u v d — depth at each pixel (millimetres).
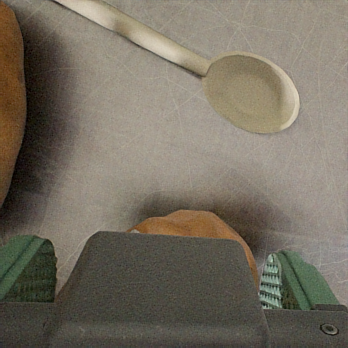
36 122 208
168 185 213
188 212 172
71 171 212
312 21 201
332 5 200
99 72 205
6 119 171
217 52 203
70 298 64
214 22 201
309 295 133
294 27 202
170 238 89
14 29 176
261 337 64
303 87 206
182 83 206
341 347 100
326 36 202
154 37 189
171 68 205
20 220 216
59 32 202
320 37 202
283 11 201
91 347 59
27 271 128
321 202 215
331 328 106
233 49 203
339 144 210
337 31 202
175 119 208
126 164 211
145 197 214
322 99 207
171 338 61
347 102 207
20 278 124
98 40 203
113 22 187
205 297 70
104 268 74
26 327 91
